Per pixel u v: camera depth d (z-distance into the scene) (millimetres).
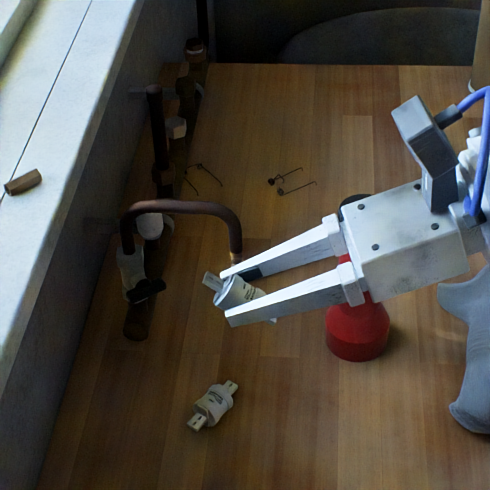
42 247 707
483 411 858
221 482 860
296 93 1358
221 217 807
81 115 840
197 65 1223
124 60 1184
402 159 1226
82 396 944
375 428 899
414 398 925
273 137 1276
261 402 929
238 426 908
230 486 857
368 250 671
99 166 1073
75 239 980
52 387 913
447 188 660
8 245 708
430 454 874
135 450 891
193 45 1203
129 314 896
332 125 1292
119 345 995
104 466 879
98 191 1072
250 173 1216
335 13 2034
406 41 1991
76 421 921
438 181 655
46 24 975
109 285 1067
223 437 899
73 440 903
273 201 1170
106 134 1101
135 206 812
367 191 1178
